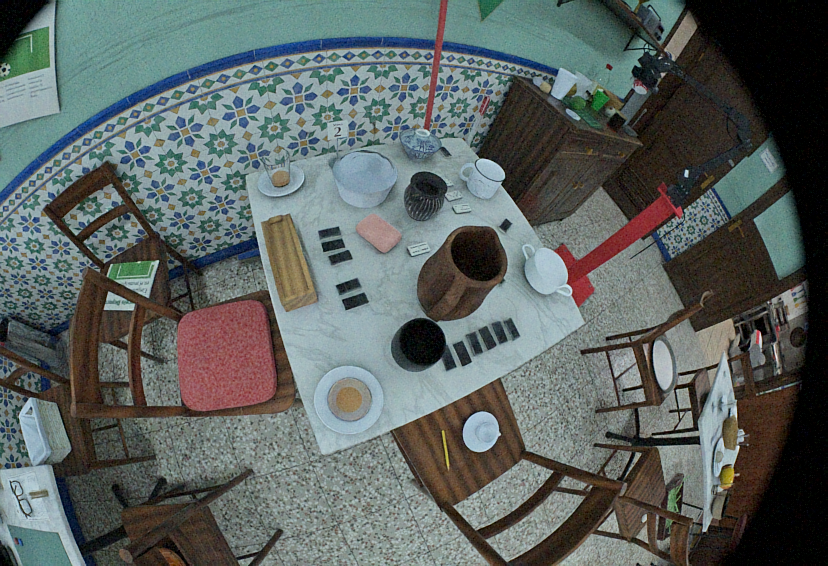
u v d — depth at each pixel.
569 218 1.721
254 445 1.041
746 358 0.558
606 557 0.821
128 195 0.668
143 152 0.615
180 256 1.064
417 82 0.785
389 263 0.561
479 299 0.412
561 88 0.701
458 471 0.676
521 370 1.260
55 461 0.465
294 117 0.783
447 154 0.700
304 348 0.485
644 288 1.591
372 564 0.877
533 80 0.762
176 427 1.018
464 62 0.723
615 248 1.051
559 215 1.502
